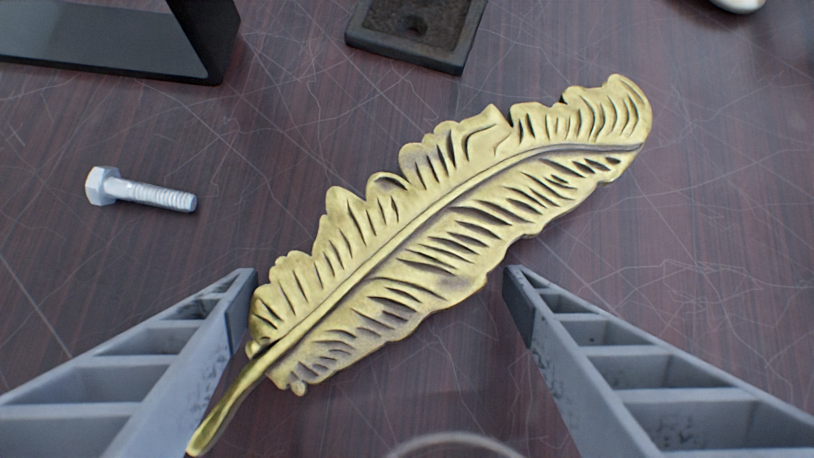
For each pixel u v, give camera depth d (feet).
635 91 0.453
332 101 0.522
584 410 0.260
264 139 0.504
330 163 0.495
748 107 0.525
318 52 0.544
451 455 0.401
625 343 0.311
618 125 0.437
